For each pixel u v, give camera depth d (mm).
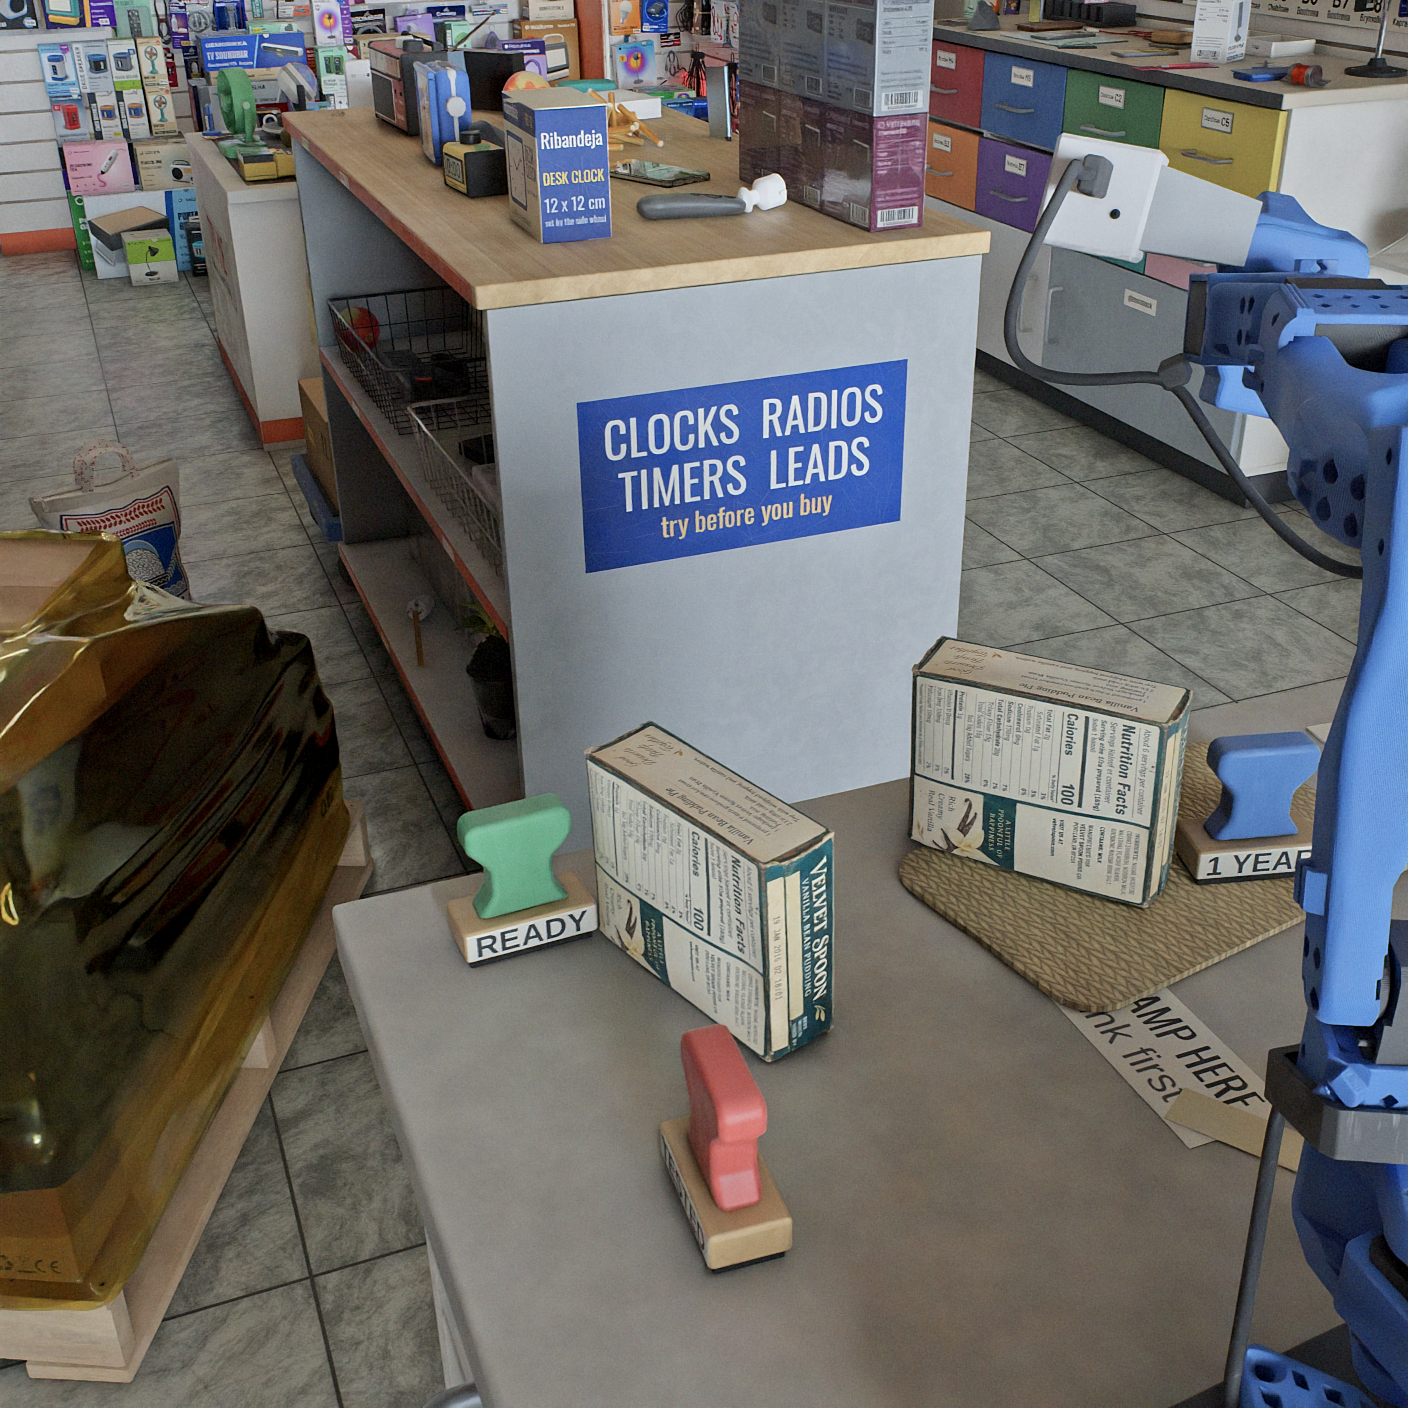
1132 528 3452
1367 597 380
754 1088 496
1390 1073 384
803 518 1916
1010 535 3429
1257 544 3365
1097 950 649
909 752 2135
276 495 3709
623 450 1793
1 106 5698
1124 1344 485
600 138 1786
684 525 1862
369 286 2881
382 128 2556
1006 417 4112
